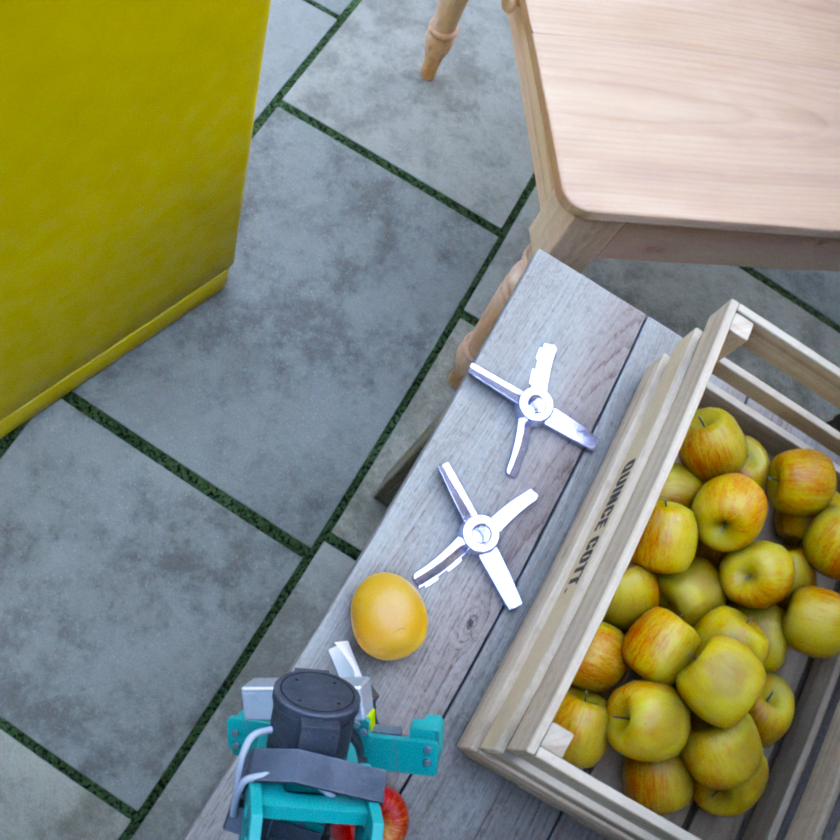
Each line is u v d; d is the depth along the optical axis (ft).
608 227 4.089
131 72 3.681
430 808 2.766
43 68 3.301
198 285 5.947
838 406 2.885
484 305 6.462
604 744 2.656
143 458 5.817
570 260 4.388
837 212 4.015
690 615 2.841
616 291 6.606
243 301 6.312
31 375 5.315
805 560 2.914
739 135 4.131
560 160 3.950
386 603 2.841
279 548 5.665
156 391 6.003
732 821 2.770
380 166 6.850
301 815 1.804
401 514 3.152
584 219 3.919
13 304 4.523
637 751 2.544
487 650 2.987
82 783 5.012
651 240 4.219
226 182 5.047
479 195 6.825
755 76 4.299
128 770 5.059
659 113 4.128
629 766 2.697
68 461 5.765
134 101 3.858
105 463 5.782
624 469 2.937
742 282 6.744
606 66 4.212
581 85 4.145
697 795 2.687
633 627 2.758
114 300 5.276
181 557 5.590
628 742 2.554
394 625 2.804
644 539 2.844
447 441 3.272
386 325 6.334
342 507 5.810
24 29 3.073
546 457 3.279
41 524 5.591
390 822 2.571
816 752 2.906
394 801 2.596
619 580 2.459
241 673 5.342
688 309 6.603
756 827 2.699
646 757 2.556
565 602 2.701
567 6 4.346
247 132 4.752
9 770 4.995
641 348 3.489
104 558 5.544
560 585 2.906
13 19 2.999
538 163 4.506
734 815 2.611
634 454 2.928
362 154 6.881
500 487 3.220
